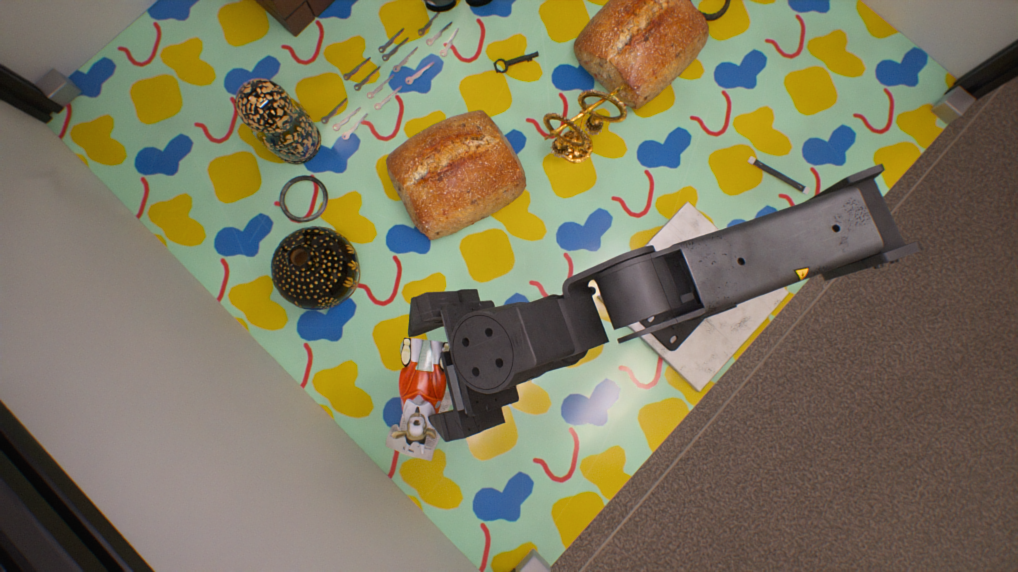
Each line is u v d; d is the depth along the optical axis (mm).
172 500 442
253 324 937
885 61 1014
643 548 1662
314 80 1001
